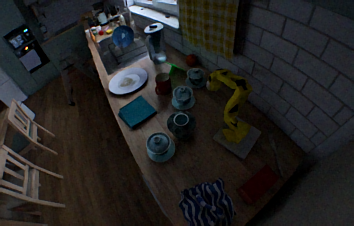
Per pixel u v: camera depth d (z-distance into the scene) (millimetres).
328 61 299
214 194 467
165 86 759
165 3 1040
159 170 565
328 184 265
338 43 251
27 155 1678
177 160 584
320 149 443
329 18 239
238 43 586
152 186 528
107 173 1478
